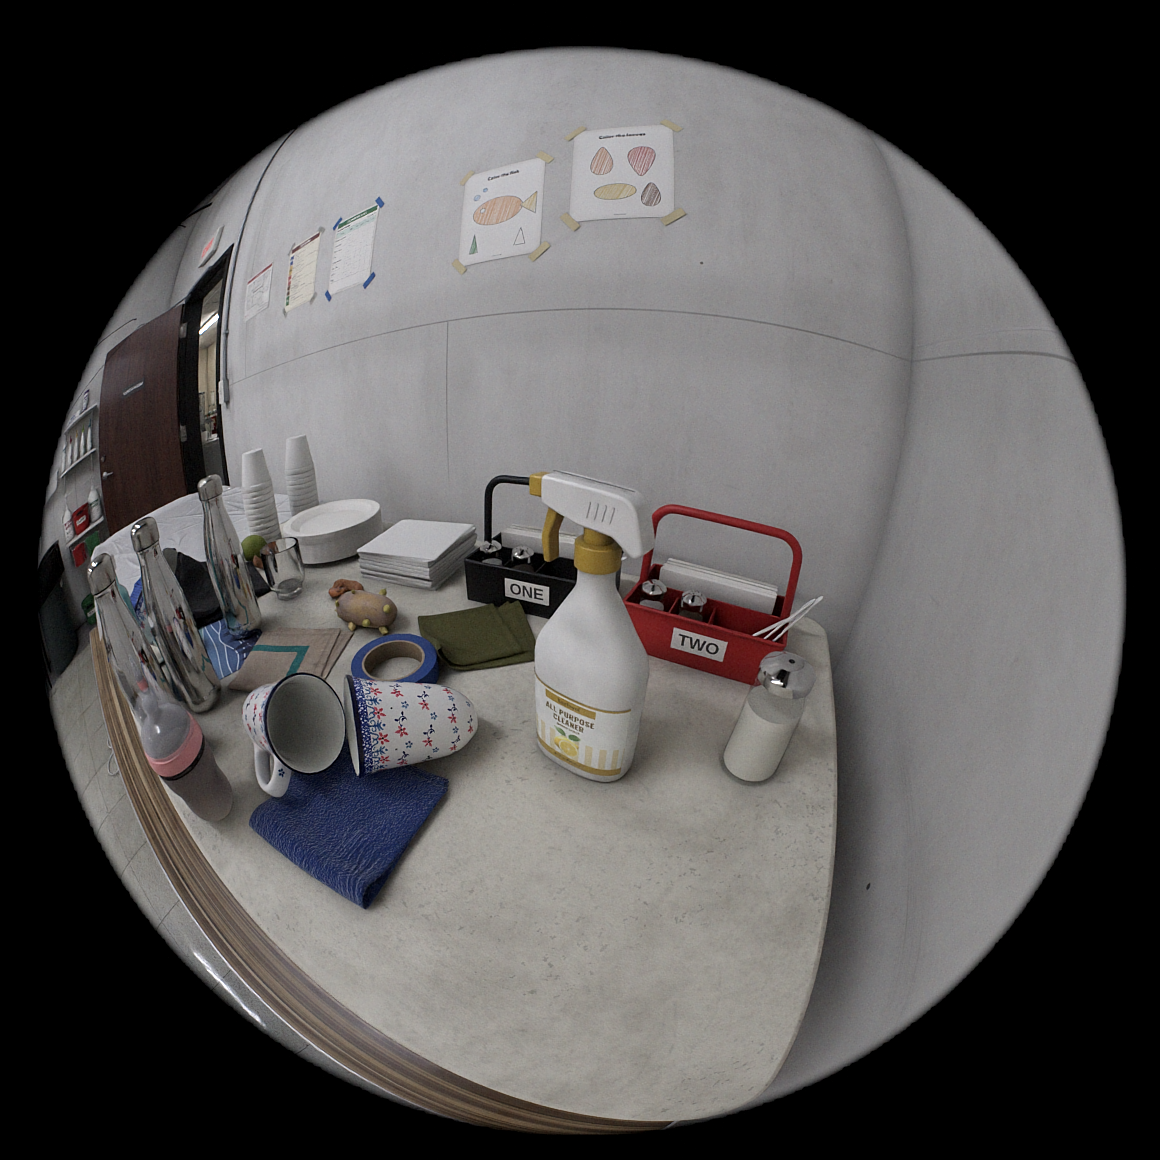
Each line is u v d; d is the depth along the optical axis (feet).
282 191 2.447
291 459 2.771
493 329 2.653
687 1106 0.286
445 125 1.752
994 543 0.901
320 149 1.985
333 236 2.656
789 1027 0.483
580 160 1.781
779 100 0.854
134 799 1.354
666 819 1.145
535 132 1.700
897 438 1.937
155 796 1.503
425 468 3.427
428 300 2.708
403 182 2.187
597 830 1.111
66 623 3.365
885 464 2.041
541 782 1.261
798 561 1.587
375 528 2.690
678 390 2.403
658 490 2.747
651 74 1.041
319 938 0.660
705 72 0.835
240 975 0.762
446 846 1.019
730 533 2.671
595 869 0.994
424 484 3.504
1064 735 0.370
